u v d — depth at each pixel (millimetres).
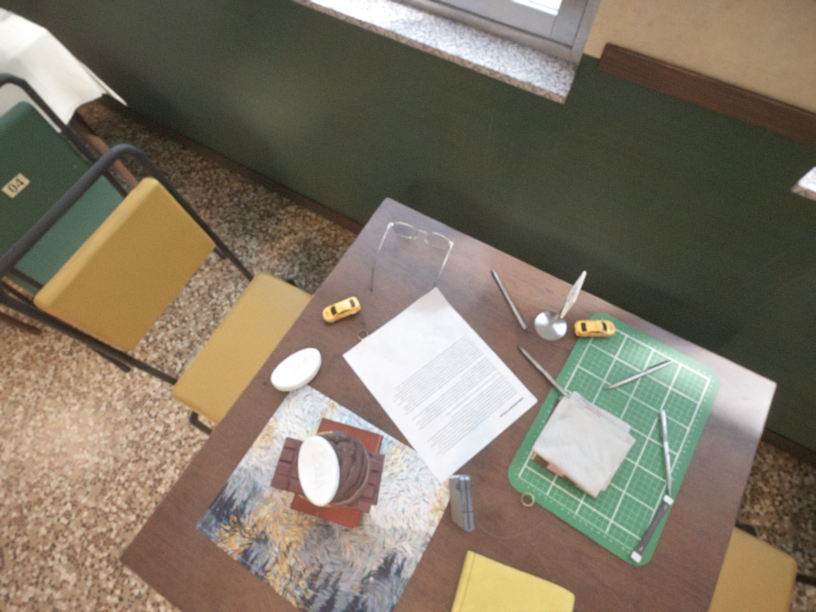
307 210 1835
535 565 663
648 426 733
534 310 821
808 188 706
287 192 1801
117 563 1356
